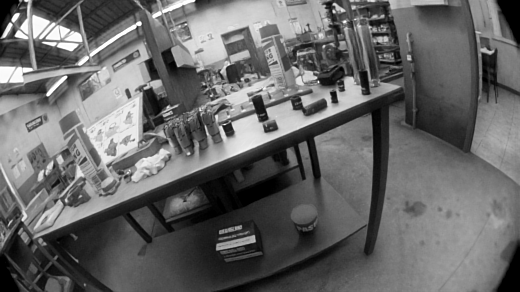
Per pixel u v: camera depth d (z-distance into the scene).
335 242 0.798
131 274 1.077
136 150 0.526
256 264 0.830
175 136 0.419
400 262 0.680
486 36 1.134
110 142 0.681
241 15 6.177
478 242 0.433
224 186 1.384
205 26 6.046
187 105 1.170
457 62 0.799
